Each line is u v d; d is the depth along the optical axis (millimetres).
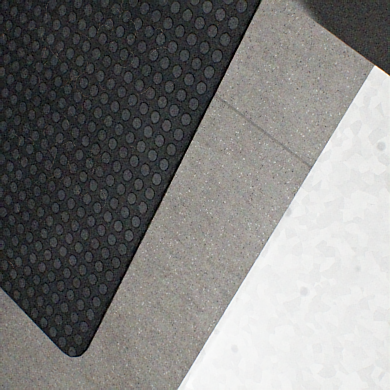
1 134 1562
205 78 1280
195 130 1301
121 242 1391
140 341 1384
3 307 1585
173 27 1314
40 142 1500
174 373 1343
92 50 1418
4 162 1559
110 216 1404
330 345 202
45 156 1493
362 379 197
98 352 1442
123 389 1410
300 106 1193
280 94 1212
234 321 218
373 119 194
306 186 205
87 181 1434
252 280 215
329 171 201
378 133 193
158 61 1334
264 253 213
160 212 1351
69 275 1466
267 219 1231
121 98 1382
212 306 1295
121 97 1382
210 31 1272
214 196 1287
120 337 1410
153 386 1370
